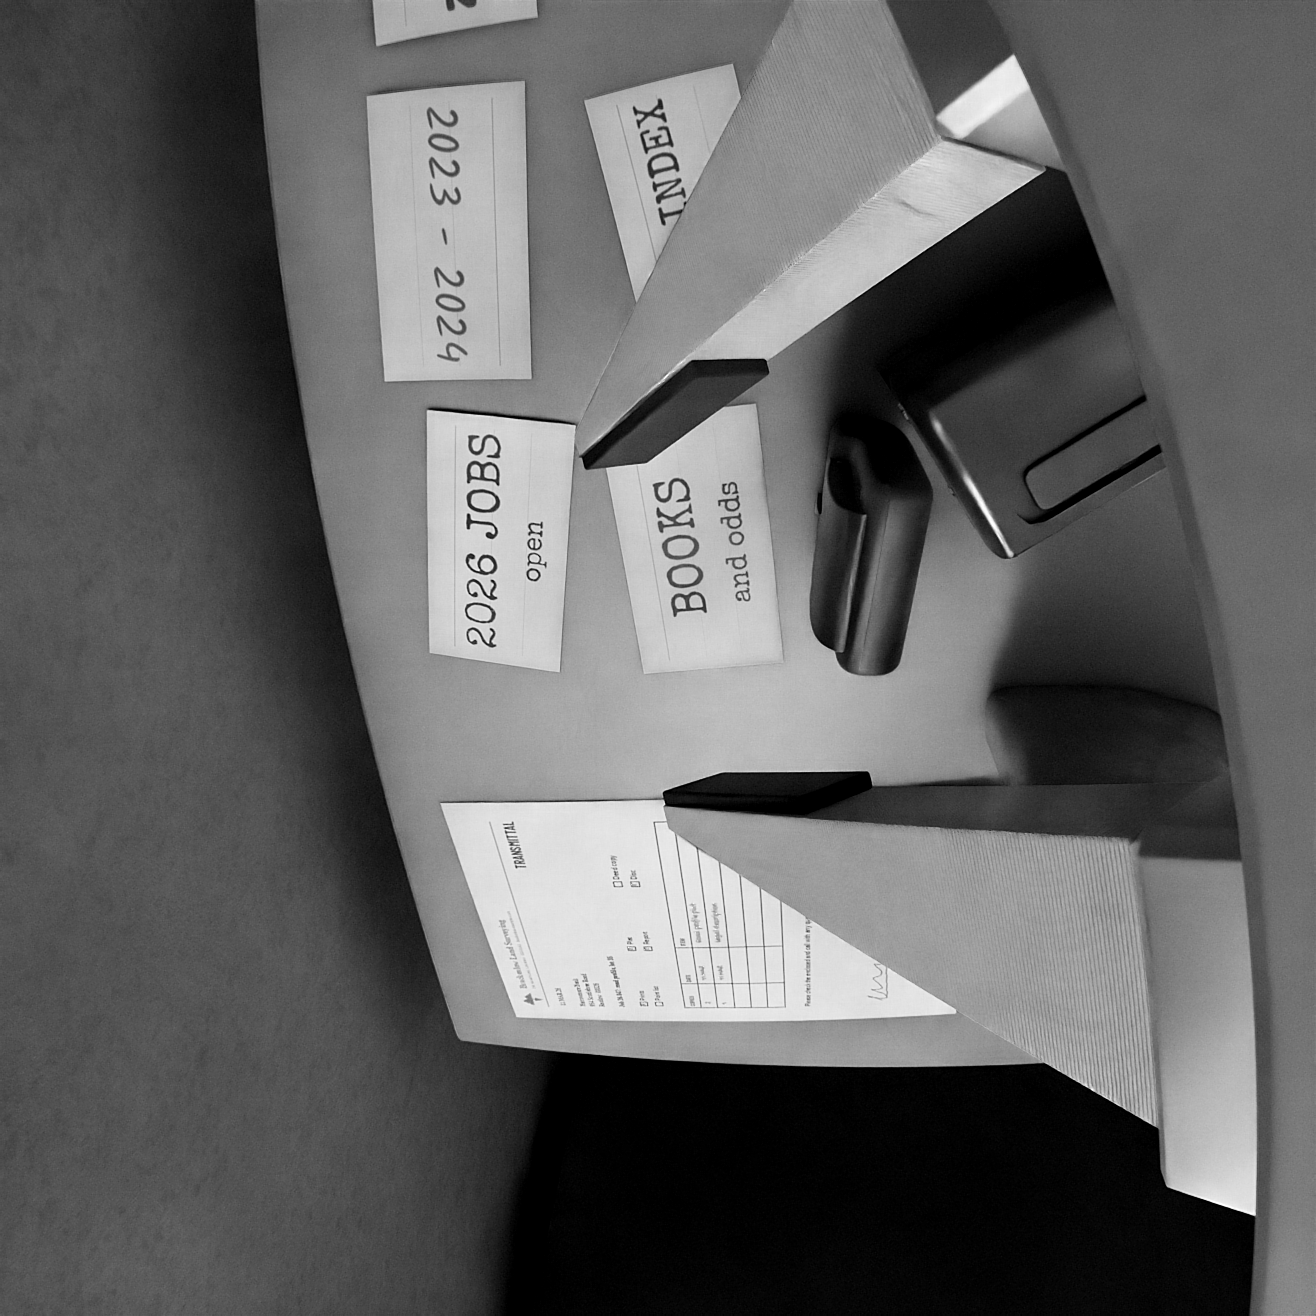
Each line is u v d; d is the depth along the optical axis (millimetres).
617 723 304
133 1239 189
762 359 89
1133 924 51
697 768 310
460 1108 490
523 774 320
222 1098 246
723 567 269
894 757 300
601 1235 589
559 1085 779
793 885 88
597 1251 577
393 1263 370
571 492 262
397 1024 400
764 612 275
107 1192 182
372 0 189
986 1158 630
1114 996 53
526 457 256
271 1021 282
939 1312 516
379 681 305
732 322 77
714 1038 393
